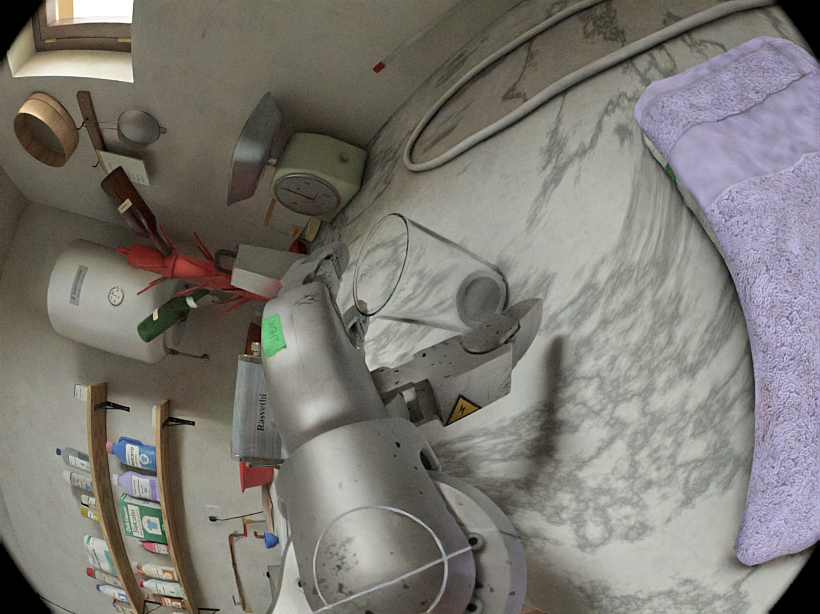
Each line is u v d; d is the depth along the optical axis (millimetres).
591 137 140
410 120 393
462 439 181
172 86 318
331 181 466
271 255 478
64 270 430
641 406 95
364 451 58
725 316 68
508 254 187
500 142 214
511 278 181
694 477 60
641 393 97
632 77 108
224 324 1166
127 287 611
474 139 233
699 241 82
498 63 235
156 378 900
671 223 96
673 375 85
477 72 260
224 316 1172
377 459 56
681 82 57
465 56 300
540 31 180
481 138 229
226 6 198
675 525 56
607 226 128
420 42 320
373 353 313
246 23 244
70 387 563
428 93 366
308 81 393
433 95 349
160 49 220
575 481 109
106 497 492
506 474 145
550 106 171
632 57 104
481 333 113
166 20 168
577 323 135
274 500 772
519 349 118
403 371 103
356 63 363
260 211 850
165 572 506
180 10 164
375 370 112
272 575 853
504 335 108
